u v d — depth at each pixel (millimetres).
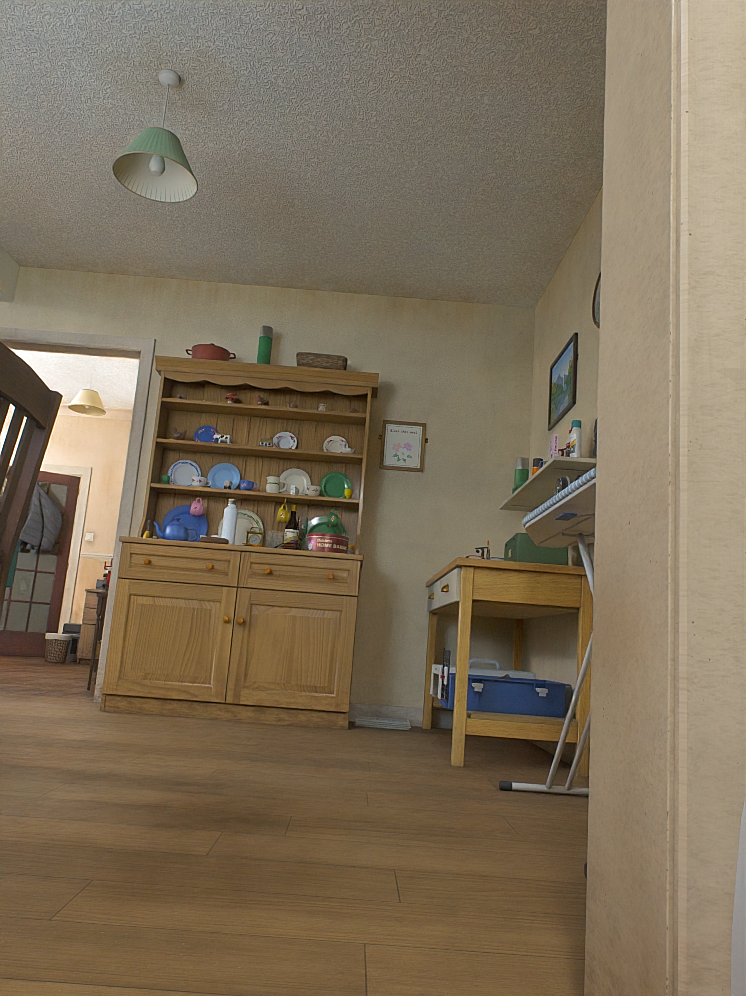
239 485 4339
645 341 871
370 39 2652
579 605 2964
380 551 4324
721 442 761
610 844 857
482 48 2654
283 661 3750
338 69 2804
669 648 742
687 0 855
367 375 4249
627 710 837
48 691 4501
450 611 3861
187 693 3712
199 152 3356
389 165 3344
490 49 2656
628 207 971
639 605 826
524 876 1510
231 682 3725
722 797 701
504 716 2885
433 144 3182
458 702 2881
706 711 717
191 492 4240
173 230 4034
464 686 2892
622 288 969
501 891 1404
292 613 3794
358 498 4341
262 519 4307
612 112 1075
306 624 3784
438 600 3613
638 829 781
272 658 3751
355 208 3698
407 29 2597
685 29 850
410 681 4200
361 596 4277
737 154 815
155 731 3160
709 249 800
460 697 2885
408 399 4487
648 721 777
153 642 3752
